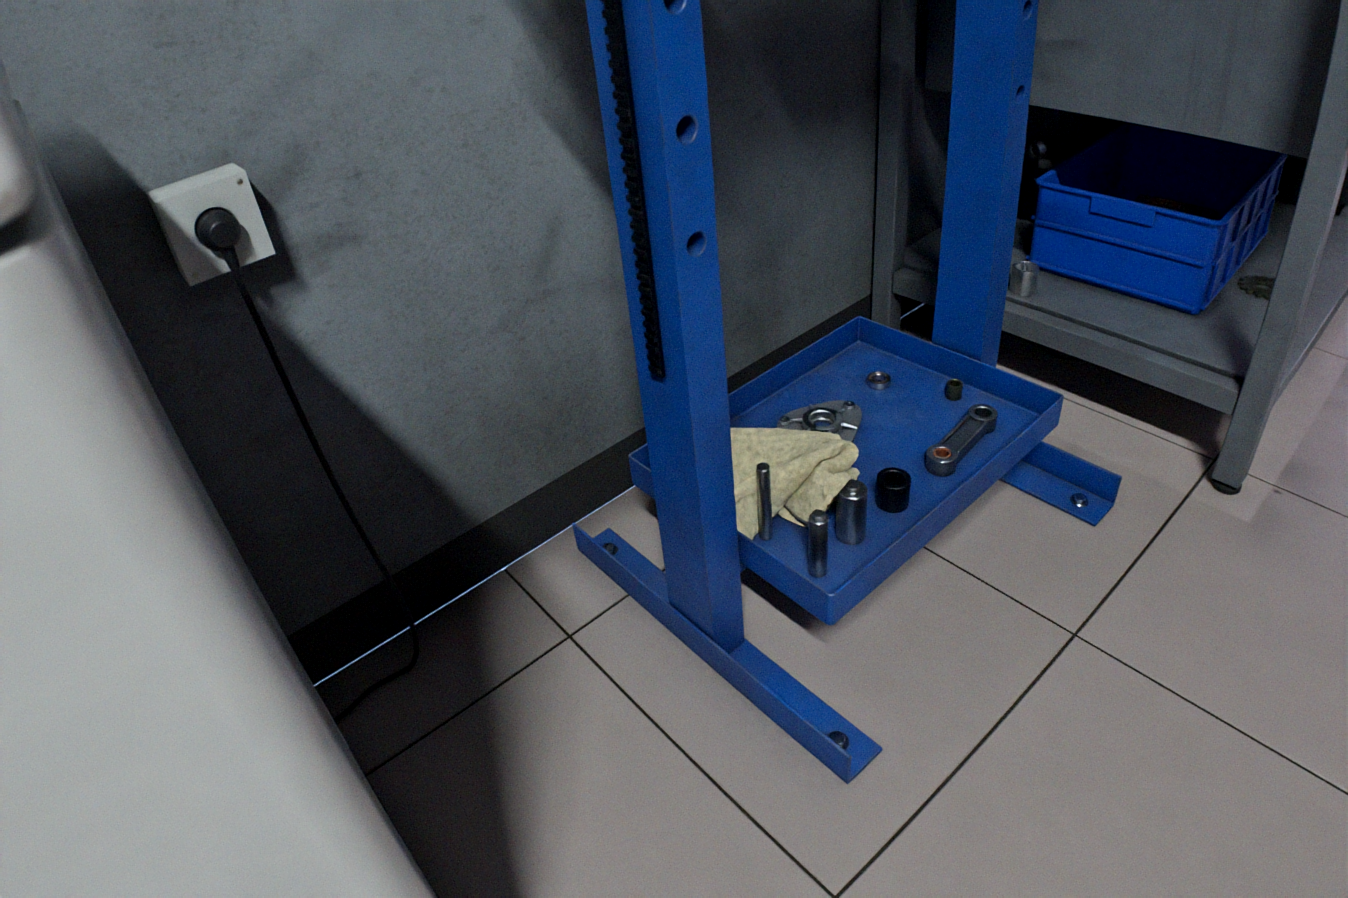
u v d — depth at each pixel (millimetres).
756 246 1263
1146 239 1190
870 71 1280
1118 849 729
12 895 272
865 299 1510
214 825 321
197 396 813
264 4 717
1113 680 886
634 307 774
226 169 735
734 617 970
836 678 951
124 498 254
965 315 1122
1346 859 656
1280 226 1389
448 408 1014
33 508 235
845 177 1339
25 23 605
